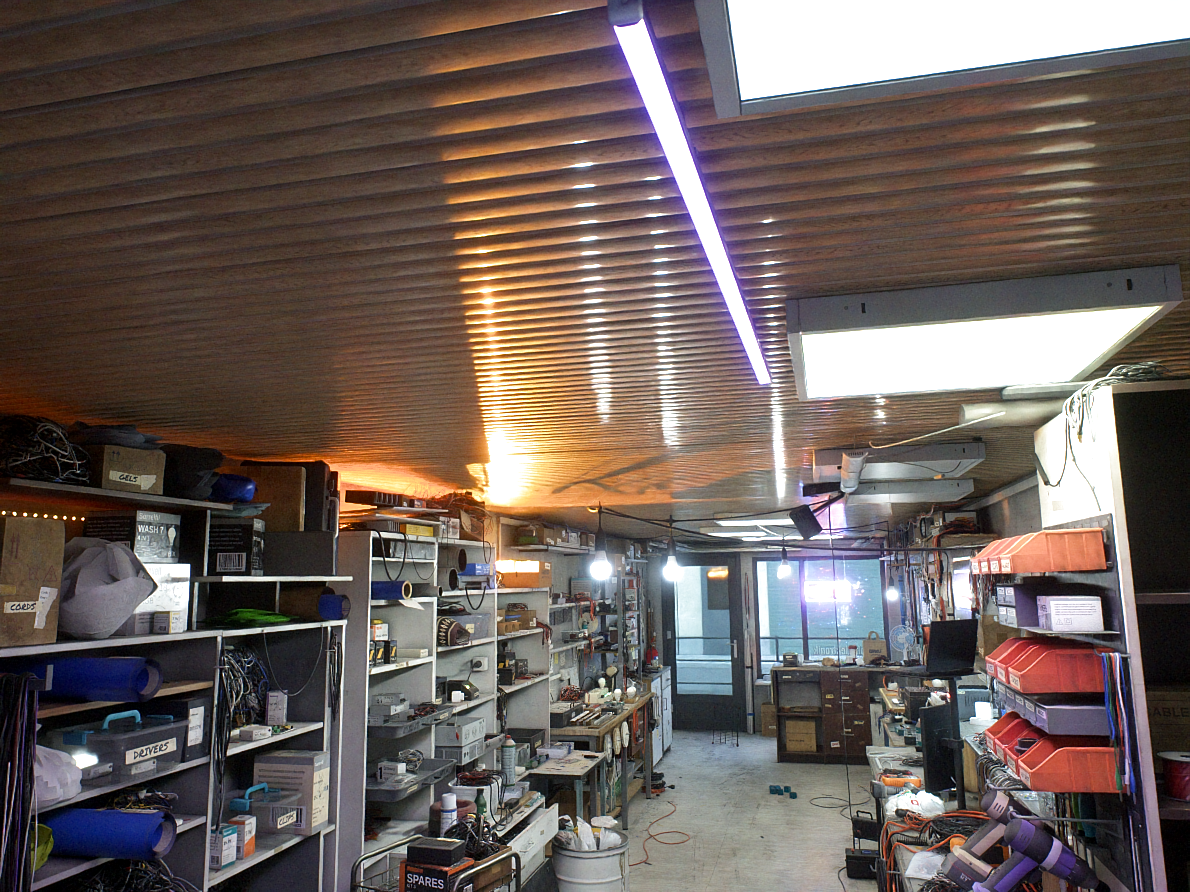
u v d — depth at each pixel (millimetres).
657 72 696
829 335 1511
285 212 1123
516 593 5812
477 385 2118
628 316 1579
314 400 2273
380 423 2619
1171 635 1946
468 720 4247
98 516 2486
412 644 4026
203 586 3108
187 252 1252
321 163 993
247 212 1128
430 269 1332
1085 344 1594
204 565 2666
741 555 10955
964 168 1025
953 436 3000
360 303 1488
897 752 5227
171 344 1725
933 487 4376
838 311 1471
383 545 3658
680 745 9805
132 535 2457
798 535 9899
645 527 7960
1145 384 1581
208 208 1108
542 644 5545
